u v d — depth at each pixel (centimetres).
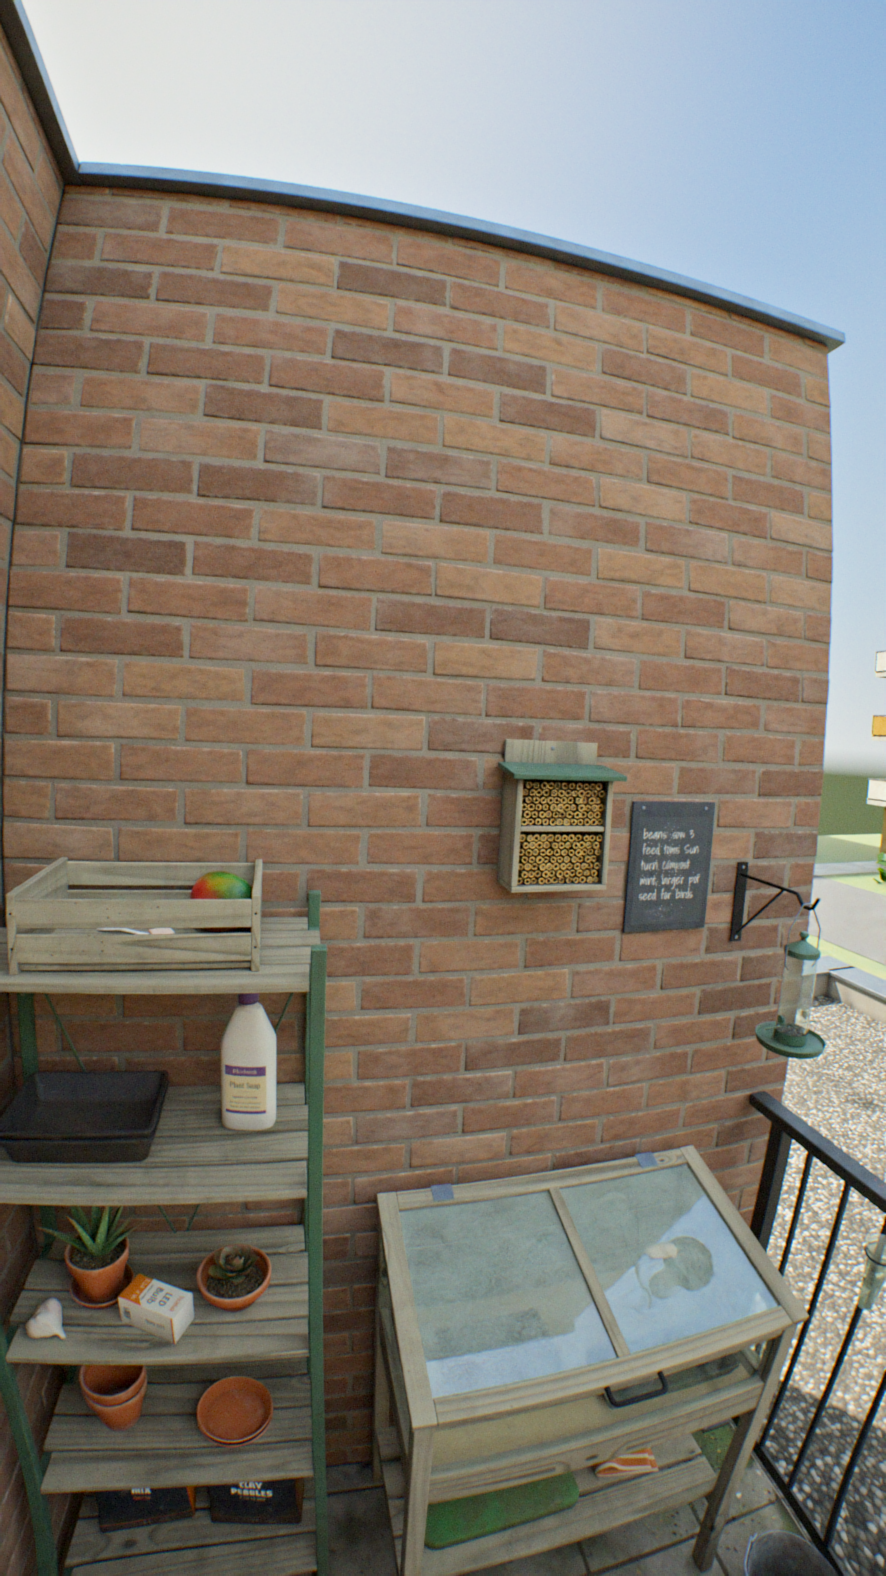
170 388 101.1
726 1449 118.9
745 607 128.9
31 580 97.6
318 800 110.4
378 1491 111.8
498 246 112.8
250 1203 110.8
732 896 131.9
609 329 118.9
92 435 98.5
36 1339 76.7
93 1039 103.2
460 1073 119.6
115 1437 85.4
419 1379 79.2
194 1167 84.3
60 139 83.7
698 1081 132.9
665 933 128.4
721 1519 91.6
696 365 123.9
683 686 126.4
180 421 101.9
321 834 111.0
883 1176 225.3
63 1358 74.5
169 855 105.1
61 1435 83.5
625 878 125.6
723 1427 125.6
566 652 120.0
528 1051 122.4
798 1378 137.9
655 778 125.7
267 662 107.5
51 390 96.5
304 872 110.7
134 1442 85.2
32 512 96.9
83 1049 102.9
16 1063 100.1
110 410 99.1
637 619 123.4
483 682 116.6
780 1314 89.4
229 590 105.2
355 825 112.2
